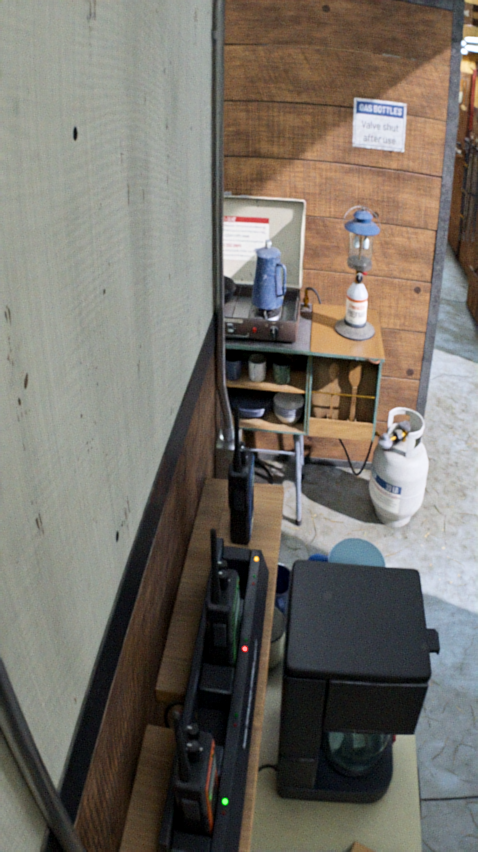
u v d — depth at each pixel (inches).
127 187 19.39
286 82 94.34
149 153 21.61
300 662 30.29
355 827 35.09
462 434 138.75
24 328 12.64
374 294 110.02
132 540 22.78
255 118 97.75
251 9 88.95
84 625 17.39
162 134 23.18
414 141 96.34
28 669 13.17
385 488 108.60
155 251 23.83
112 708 20.13
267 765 37.85
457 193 240.16
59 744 14.99
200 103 30.05
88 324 16.87
